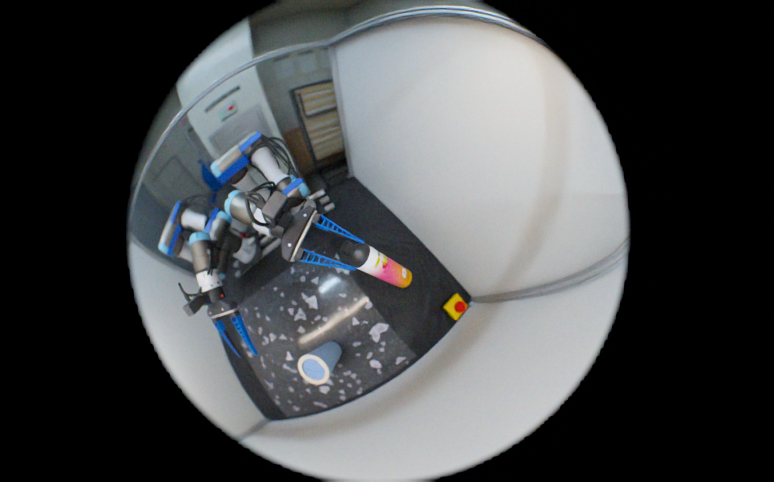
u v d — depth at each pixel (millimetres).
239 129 588
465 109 149
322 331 391
